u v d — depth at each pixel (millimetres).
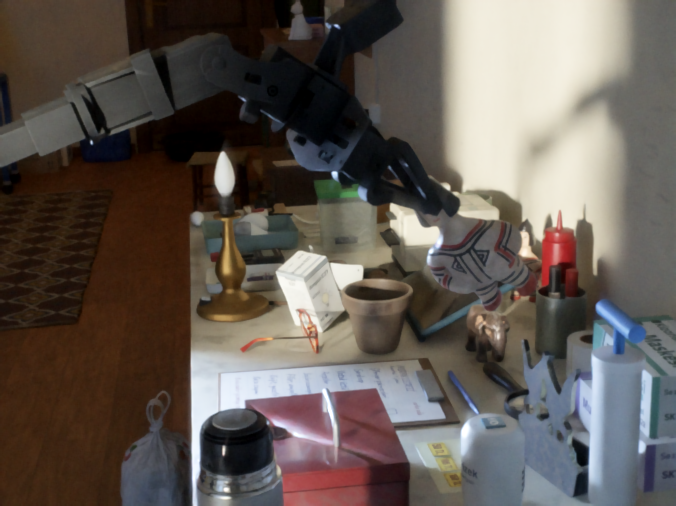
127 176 6884
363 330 1628
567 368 1525
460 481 1238
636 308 1582
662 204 1467
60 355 3778
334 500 1114
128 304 4313
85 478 2870
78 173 7040
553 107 1886
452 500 1202
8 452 3039
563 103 1833
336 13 798
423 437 1360
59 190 6532
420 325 1705
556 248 1643
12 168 6744
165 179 6747
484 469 1090
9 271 4825
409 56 3110
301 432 1192
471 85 2436
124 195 6328
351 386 1516
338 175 844
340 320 1805
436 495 1214
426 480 1249
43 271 4805
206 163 5656
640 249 1552
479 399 1469
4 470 2932
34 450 3046
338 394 1291
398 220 2028
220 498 804
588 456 1223
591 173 1725
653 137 1480
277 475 829
